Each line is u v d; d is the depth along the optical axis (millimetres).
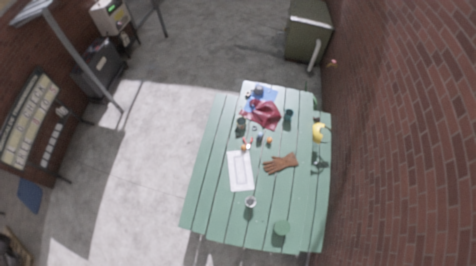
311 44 2568
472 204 305
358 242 1067
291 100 1821
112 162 2342
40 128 1757
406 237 641
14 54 1156
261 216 1392
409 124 821
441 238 414
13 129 1305
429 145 638
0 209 1853
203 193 1758
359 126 1466
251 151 1614
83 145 2458
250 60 3027
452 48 445
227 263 1834
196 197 1742
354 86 1638
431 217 519
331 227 1568
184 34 3402
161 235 1964
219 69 2954
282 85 2797
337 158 1830
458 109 450
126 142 2464
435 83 603
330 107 2278
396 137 937
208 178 1817
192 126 2540
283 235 1324
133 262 1805
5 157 1197
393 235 747
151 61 3112
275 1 3954
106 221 2004
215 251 1894
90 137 2513
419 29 674
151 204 2117
